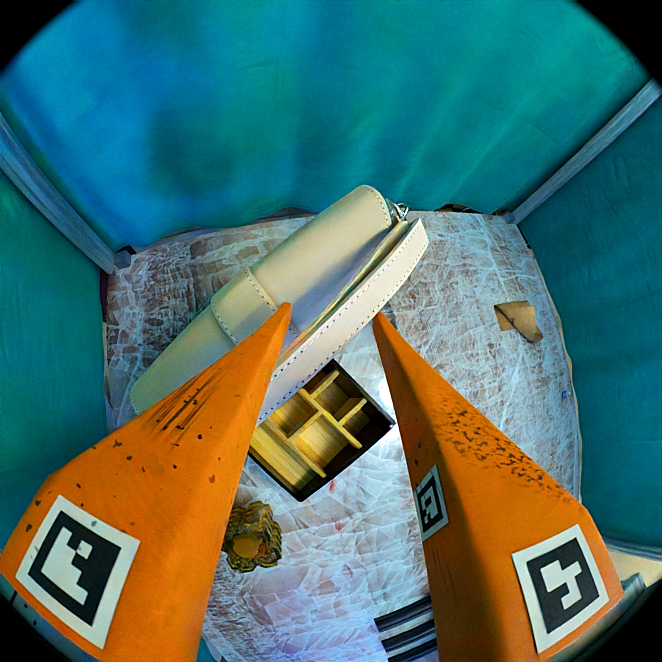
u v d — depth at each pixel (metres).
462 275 0.533
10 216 0.139
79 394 0.289
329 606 0.321
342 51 0.184
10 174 0.106
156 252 0.439
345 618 0.314
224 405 0.050
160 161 0.285
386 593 0.341
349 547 0.364
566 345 0.549
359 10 0.124
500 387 0.483
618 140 0.199
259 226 0.484
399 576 0.355
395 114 0.299
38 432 0.178
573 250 0.468
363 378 0.443
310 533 0.363
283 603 0.312
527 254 0.607
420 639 0.280
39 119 0.096
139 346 0.394
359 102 0.264
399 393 0.072
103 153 0.212
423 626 0.308
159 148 0.261
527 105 0.248
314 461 0.373
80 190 0.247
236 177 0.353
